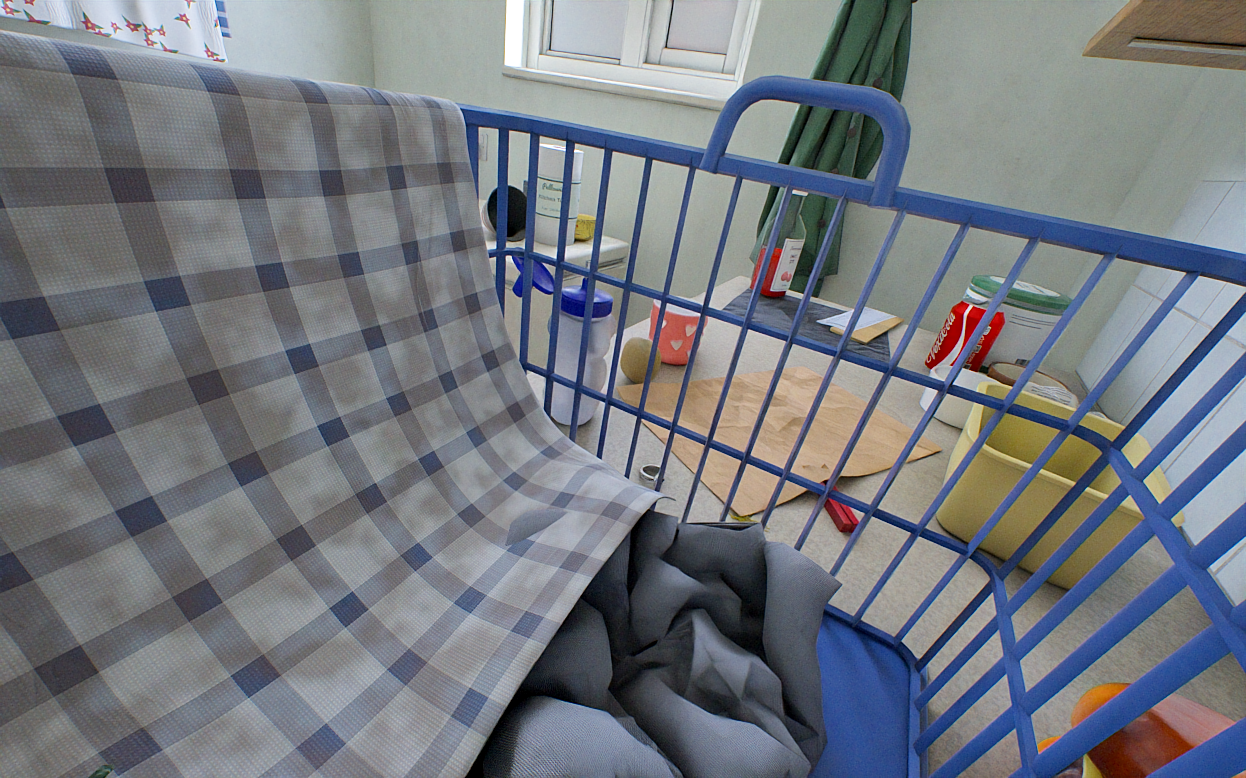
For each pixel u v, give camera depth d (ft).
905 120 0.740
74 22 3.323
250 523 0.623
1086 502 1.107
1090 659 0.558
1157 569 1.343
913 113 3.658
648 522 0.876
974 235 3.726
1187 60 2.099
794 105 4.022
